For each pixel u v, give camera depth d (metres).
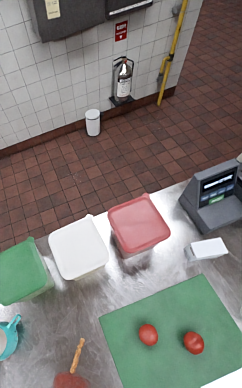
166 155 2.188
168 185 2.011
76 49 1.791
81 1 1.348
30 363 0.732
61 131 2.506
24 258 0.733
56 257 0.716
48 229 1.970
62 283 0.852
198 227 0.871
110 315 0.759
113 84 2.217
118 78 2.012
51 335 0.766
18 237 1.975
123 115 2.584
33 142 2.497
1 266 0.731
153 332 0.672
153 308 0.749
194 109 2.459
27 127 2.295
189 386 0.633
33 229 1.994
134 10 1.571
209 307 0.725
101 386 0.673
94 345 0.731
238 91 2.502
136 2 1.530
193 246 0.766
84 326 0.765
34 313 0.811
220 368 0.642
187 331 0.701
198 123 2.343
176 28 1.853
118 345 0.711
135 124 2.476
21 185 2.275
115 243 0.901
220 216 0.815
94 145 2.405
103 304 0.792
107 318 0.756
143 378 0.658
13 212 2.120
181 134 2.299
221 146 2.142
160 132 2.357
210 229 0.801
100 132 2.494
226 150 2.109
